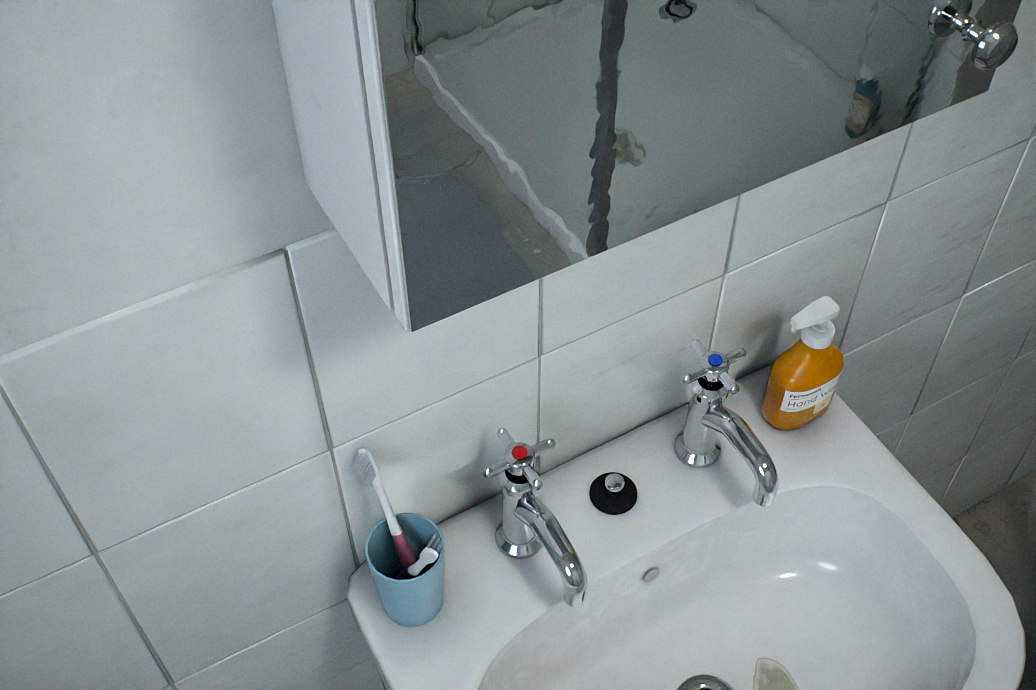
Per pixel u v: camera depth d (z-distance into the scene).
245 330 0.811
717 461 1.171
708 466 1.167
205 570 0.989
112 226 0.697
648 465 1.168
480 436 1.066
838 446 1.182
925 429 1.673
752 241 1.072
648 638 1.183
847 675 1.159
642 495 1.145
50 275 0.699
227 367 0.828
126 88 0.638
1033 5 1.040
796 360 1.132
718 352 1.077
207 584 1.006
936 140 1.117
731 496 1.144
